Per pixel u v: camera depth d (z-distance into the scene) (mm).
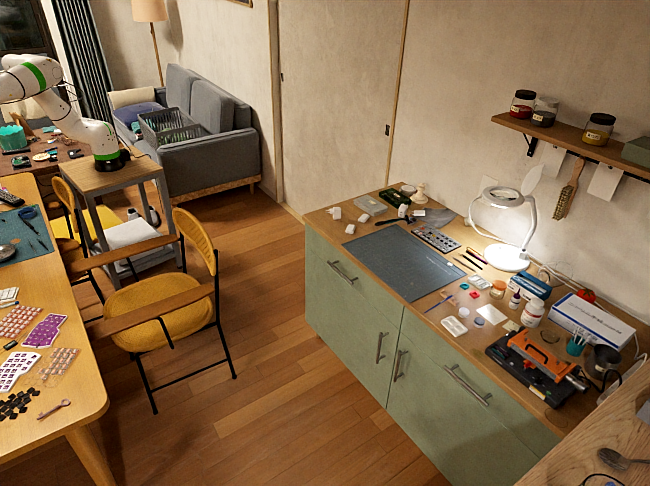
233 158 3299
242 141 3272
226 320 2467
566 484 788
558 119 1471
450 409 1491
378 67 2129
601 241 1481
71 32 3769
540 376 1214
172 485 1732
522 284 1510
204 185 3270
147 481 1742
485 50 1612
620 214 1403
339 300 1911
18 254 1738
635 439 862
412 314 1500
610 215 1430
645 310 1433
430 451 1682
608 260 1481
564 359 1303
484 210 1846
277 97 3068
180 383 2119
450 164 1920
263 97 3169
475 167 1815
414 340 1538
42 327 1423
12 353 1332
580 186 1481
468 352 1316
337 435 1922
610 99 1324
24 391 1235
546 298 1514
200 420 1963
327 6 2299
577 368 1195
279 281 2753
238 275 2790
